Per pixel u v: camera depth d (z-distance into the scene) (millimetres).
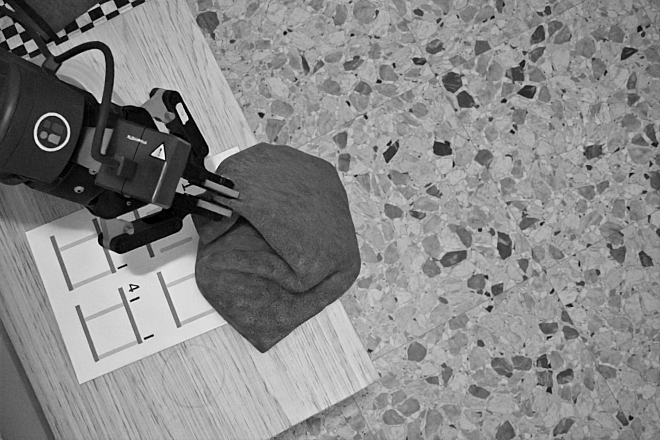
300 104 1566
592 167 1538
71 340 771
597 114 1552
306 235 716
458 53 1574
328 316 771
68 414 763
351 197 1539
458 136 1551
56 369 769
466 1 1589
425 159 1546
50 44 813
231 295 764
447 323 1502
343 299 1512
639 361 1486
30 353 772
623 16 1579
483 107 1558
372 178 1543
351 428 1479
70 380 767
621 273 1509
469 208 1531
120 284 778
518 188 1535
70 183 566
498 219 1527
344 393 761
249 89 1572
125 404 763
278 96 1569
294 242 704
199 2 1599
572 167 1539
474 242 1522
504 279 1511
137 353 768
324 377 763
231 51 1584
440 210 1532
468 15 1585
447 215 1530
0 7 594
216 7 1597
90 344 770
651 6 1581
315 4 1594
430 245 1523
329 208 773
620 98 1556
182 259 780
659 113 1550
